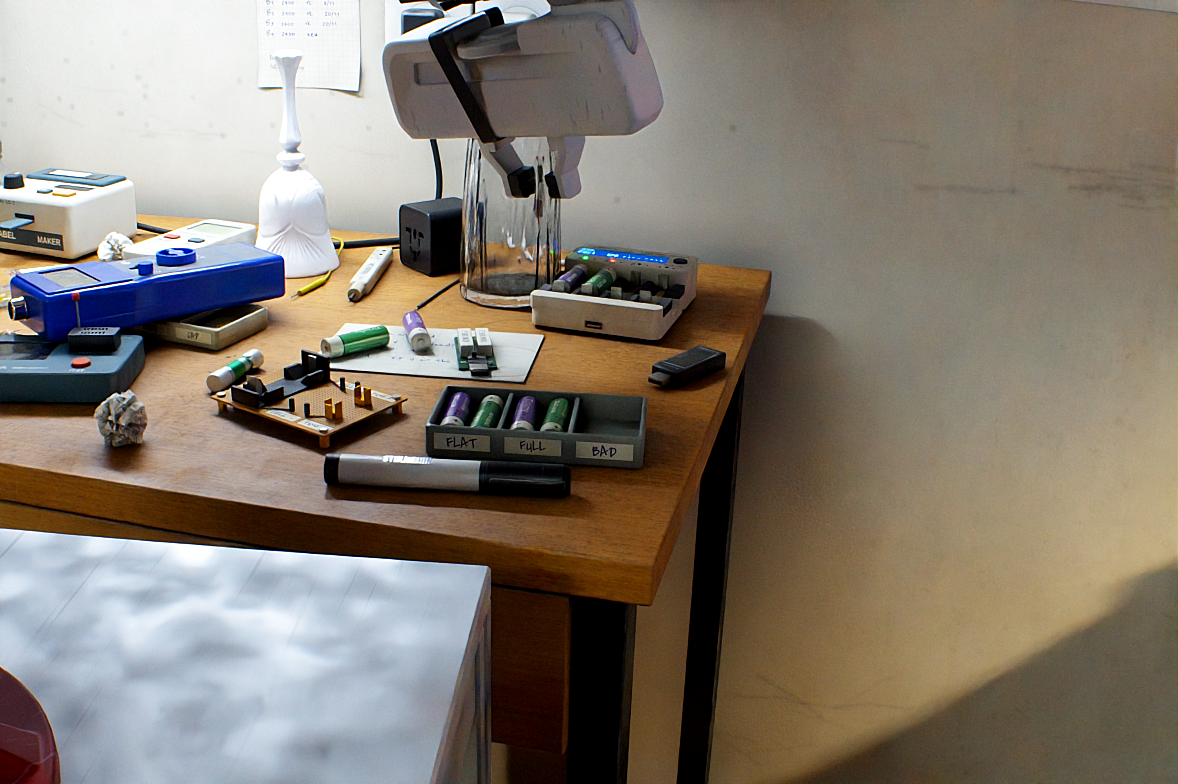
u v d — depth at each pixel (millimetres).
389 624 544
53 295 848
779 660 1310
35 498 732
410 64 853
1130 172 1061
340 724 477
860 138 1107
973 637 1250
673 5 1104
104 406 747
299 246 1079
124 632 527
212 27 1208
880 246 1137
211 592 561
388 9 1154
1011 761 1290
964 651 1258
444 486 713
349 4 1169
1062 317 1120
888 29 1068
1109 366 1125
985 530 1208
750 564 1279
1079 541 1189
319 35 1186
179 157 1266
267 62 1207
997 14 1042
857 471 1218
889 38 1071
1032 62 1049
